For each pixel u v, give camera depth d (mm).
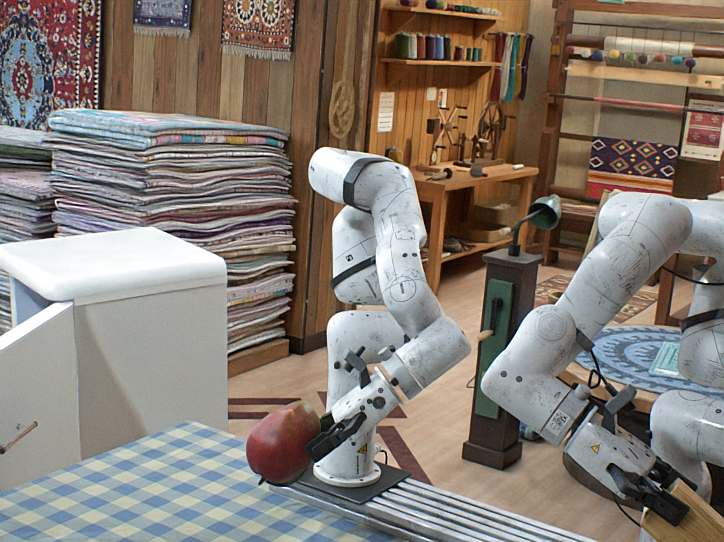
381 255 1730
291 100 5172
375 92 6746
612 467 1361
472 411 4189
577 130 8385
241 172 4865
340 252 1965
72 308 2935
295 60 5124
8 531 1788
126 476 2033
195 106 5497
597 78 8239
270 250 5055
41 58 6014
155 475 2047
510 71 8204
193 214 4637
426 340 1677
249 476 2076
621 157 7909
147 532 1822
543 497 3934
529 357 1423
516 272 4000
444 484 3979
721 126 7610
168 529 1839
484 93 8055
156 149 4411
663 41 7648
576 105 8360
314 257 5316
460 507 1927
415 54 6783
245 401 4672
